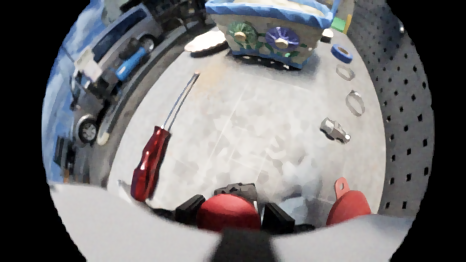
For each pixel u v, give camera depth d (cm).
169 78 22.1
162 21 324.9
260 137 13.9
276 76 17.2
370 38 9.9
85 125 128.1
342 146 11.5
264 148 13.3
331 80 15.5
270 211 6.8
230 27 12.4
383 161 8.6
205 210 5.9
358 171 9.7
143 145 16.5
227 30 13.8
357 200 6.9
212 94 17.6
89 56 54.1
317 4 9.0
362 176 9.3
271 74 17.5
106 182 112.4
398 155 5.5
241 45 16.4
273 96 15.8
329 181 10.4
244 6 8.0
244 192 8.4
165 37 308.5
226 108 16.2
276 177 11.9
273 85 16.5
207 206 6.1
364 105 11.7
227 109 16.1
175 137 15.8
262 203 11.1
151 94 21.4
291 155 12.5
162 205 12.3
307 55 13.2
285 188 11.3
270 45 13.4
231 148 13.9
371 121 11.4
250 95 16.4
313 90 15.2
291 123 13.9
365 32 11.0
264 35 12.5
